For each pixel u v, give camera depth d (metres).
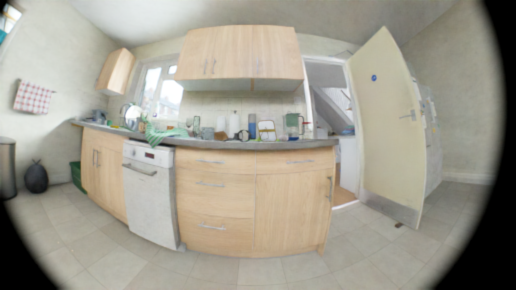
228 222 0.534
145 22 1.211
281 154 0.629
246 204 0.563
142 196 0.517
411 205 0.327
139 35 1.410
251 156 0.633
